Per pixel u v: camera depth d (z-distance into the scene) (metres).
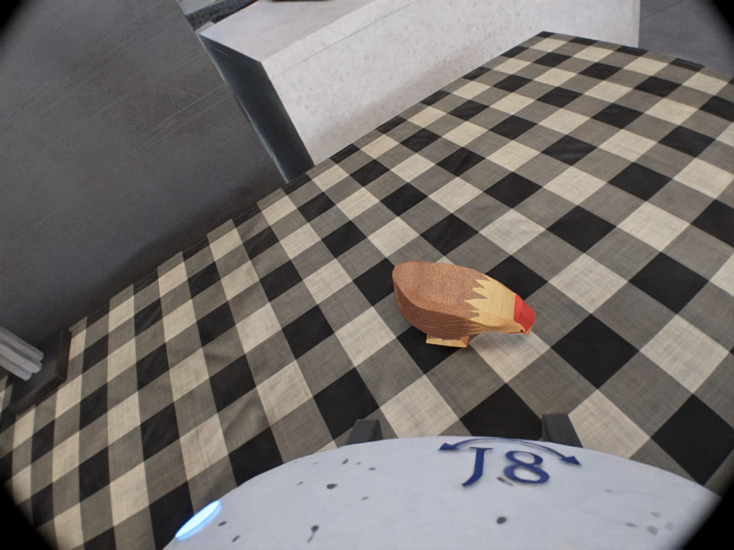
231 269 0.292
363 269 0.244
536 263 0.202
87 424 0.235
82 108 0.292
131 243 0.375
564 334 0.171
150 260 0.394
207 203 0.393
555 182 0.237
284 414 0.194
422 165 0.297
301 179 0.347
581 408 0.148
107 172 0.329
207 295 0.281
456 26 0.425
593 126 0.260
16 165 0.285
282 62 0.357
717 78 0.249
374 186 0.300
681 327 0.153
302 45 0.357
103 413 0.236
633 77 0.283
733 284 0.155
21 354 0.263
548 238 0.210
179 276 0.311
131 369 0.256
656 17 1.986
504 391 0.164
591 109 0.273
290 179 0.864
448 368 0.180
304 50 0.361
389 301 0.219
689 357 0.144
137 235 0.373
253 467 0.179
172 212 0.379
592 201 0.216
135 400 0.235
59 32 0.253
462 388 0.172
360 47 0.387
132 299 0.313
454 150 0.296
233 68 0.555
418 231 0.250
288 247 0.286
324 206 0.306
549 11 0.474
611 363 0.155
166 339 0.264
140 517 0.178
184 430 0.207
